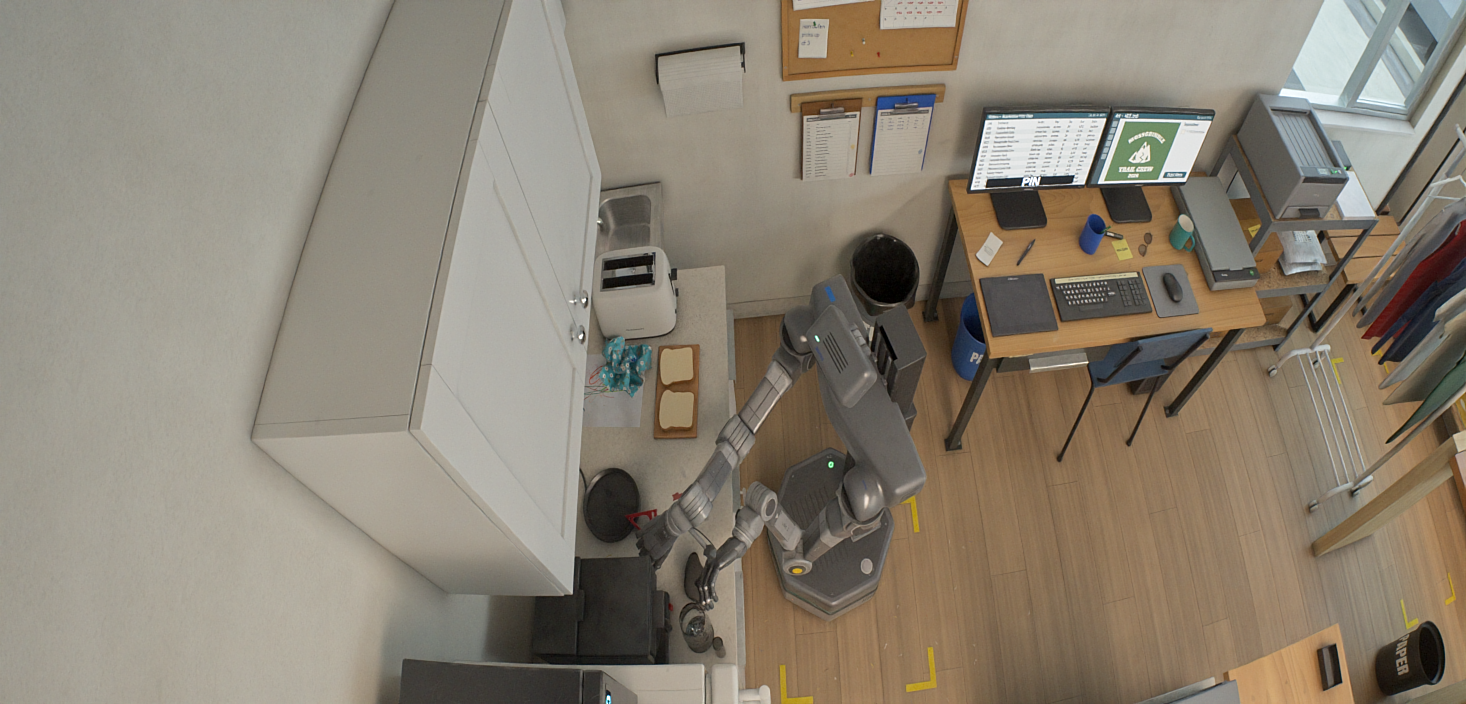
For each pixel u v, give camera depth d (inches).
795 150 92.17
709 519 69.95
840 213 102.09
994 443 105.18
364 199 33.79
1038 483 100.83
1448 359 56.79
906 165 92.67
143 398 20.73
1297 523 87.14
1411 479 60.00
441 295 29.84
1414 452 84.91
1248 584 85.31
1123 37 73.90
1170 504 94.61
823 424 111.31
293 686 28.85
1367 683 70.79
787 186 97.62
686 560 68.28
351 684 34.22
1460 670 63.56
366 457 28.85
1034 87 81.84
